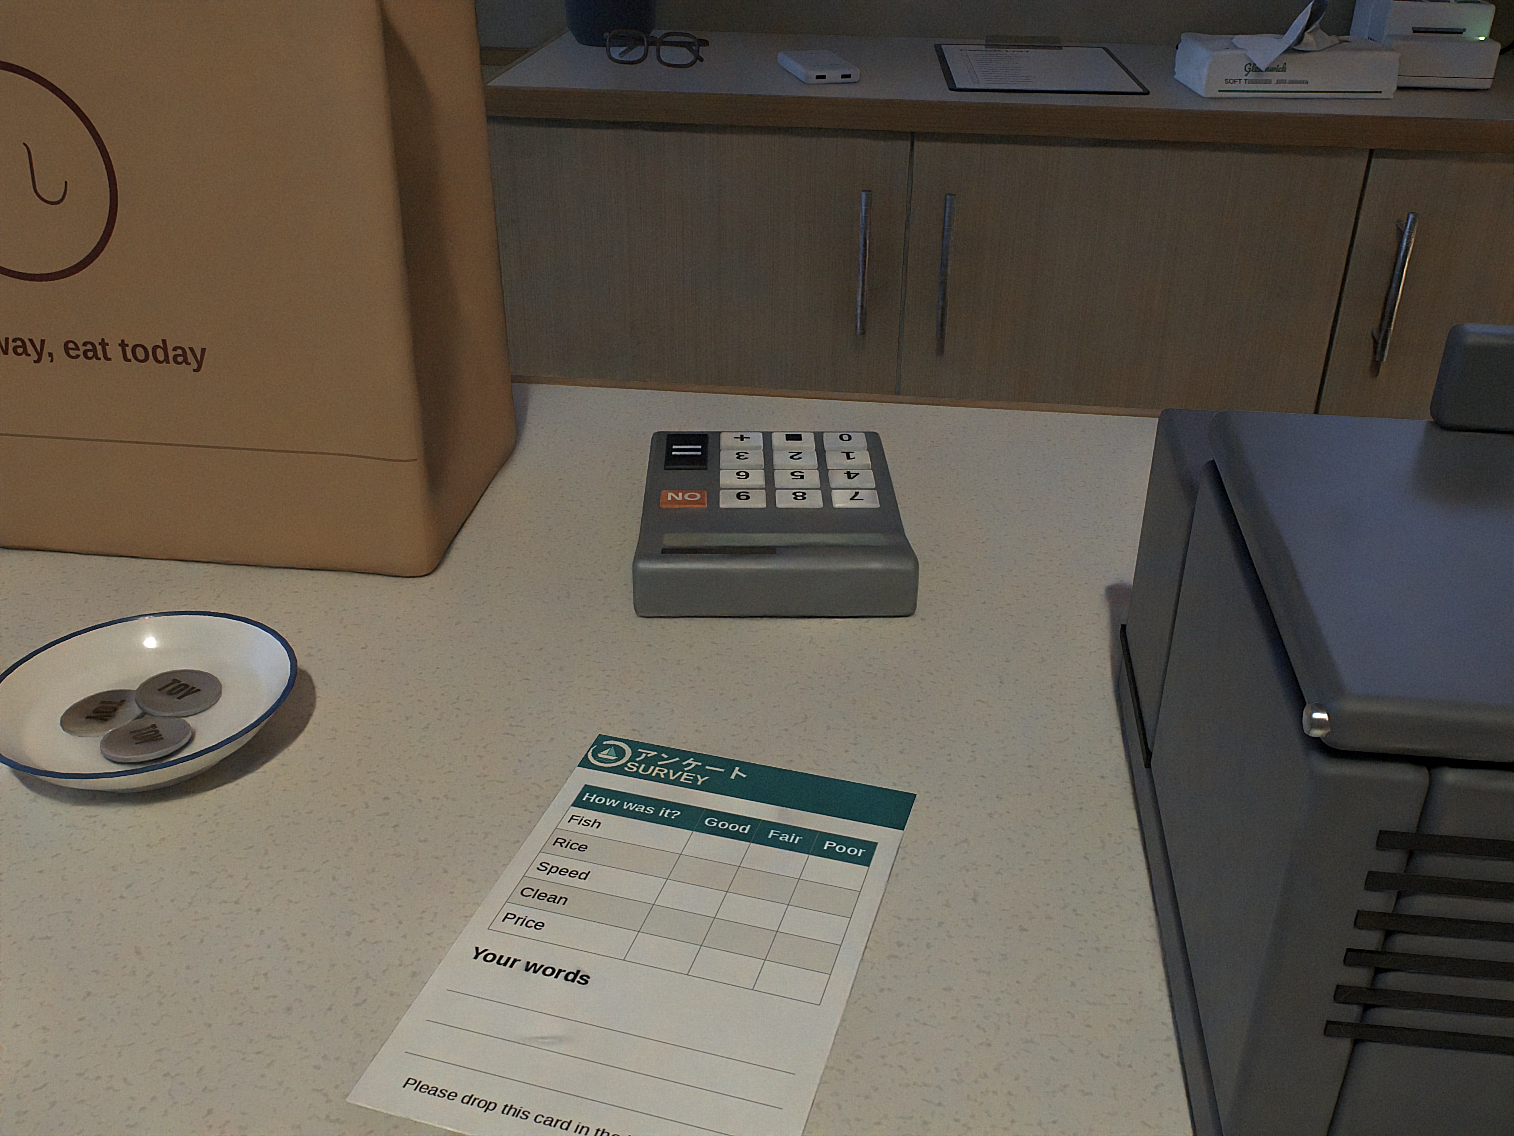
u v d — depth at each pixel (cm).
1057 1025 34.5
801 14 198.8
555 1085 32.6
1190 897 33.5
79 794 41.8
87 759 41.7
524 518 57.6
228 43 45.3
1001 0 195.0
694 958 36.1
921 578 53.7
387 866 39.2
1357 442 33.1
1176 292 167.7
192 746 42.3
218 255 48.6
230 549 53.2
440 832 40.5
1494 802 24.2
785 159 165.6
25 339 50.8
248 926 37.1
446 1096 32.3
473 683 47.1
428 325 55.7
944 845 40.2
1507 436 33.5
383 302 48.3
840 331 174.7
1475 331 32.7
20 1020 34.2
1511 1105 27.4
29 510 53.5
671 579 49.9
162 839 40.1
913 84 167.6
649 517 54.8
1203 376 172.1
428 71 53.0
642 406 68.0
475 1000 34.8
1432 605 26.5
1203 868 32.3
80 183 47.9
